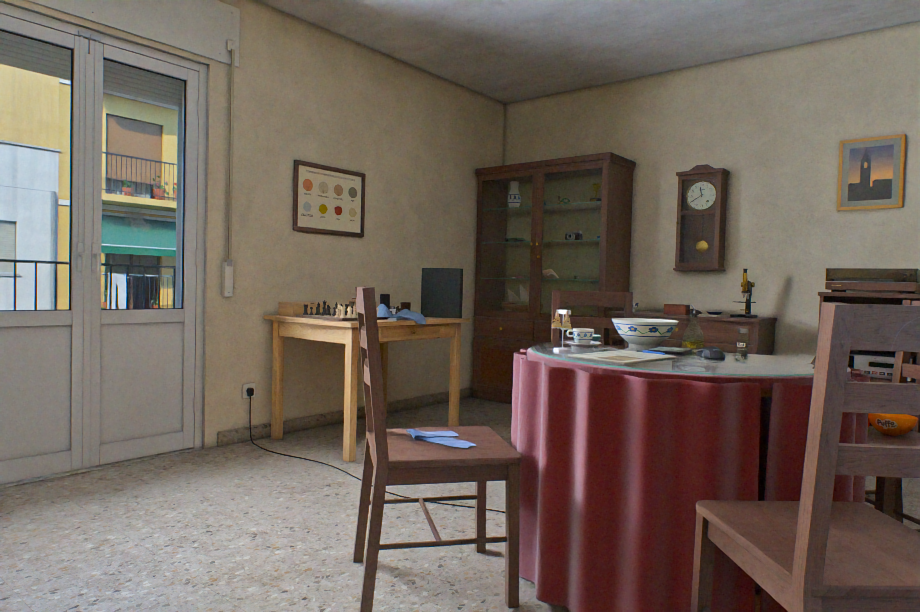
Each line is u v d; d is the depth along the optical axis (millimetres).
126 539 2276
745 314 4122
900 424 2209
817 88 4034
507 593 1868
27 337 2872
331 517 2541
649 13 3686
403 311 3757
